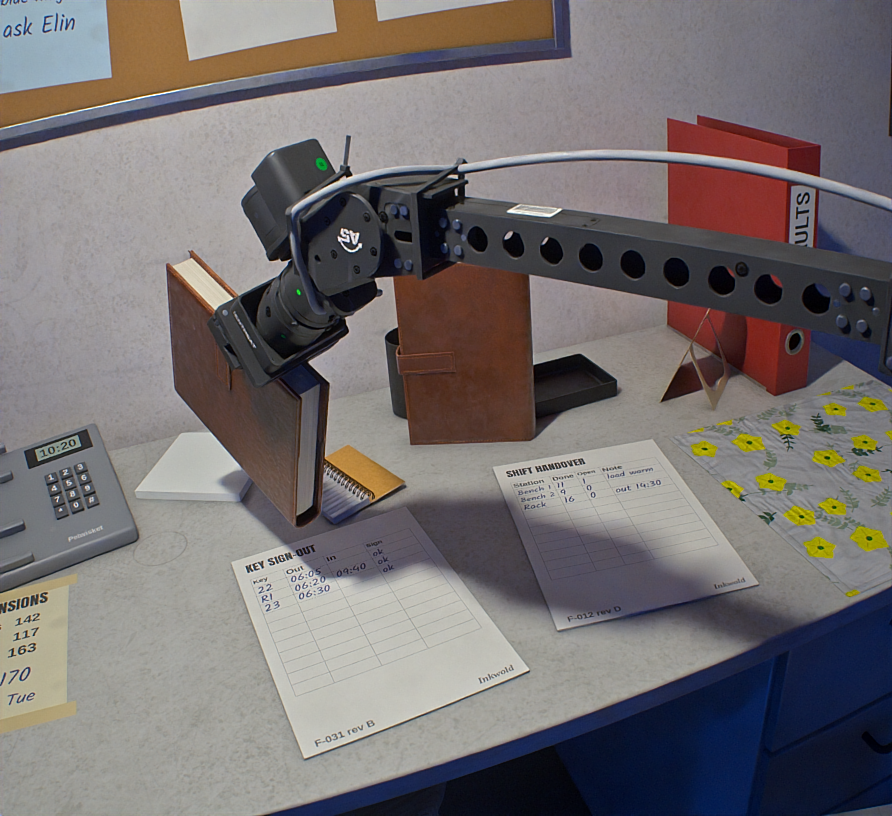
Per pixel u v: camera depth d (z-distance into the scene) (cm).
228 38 103.8
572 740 146.7
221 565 91.3
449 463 106.4
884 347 38.8
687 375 121.9
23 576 89.7
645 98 126.5
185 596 86.8
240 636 80.6
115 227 109.2
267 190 62.1
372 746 67.2
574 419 113.4
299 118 112.0
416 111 116.6
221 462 109.4
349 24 108.1
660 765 111.4
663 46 124.2
